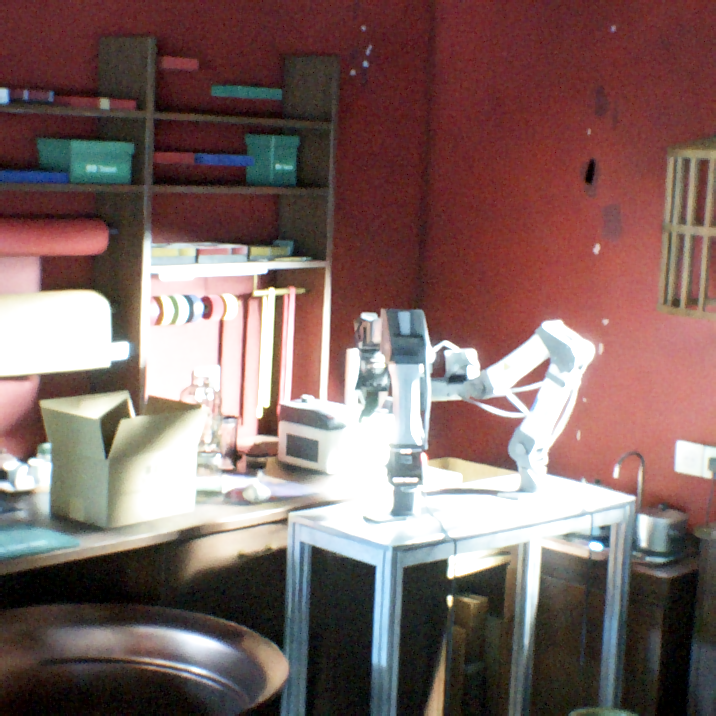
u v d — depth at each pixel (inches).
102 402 141.39
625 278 172.60
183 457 137.56
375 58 182.66
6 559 120.89
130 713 121.91
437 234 191.02
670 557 157.38
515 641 161.19
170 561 133.22
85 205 155.17
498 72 182.85
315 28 175.01
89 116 154.15
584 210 175.77
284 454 160.05
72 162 145.42
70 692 121.38
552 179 178.53
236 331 172.12
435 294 191.90
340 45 178.21
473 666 175.96
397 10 184.35
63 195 153.10
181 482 137.75
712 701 150.99
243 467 158.77
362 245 185.10
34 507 137.94
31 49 148.30
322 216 169.63
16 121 148.11
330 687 150.16
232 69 166.88
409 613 157.88
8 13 145.98
